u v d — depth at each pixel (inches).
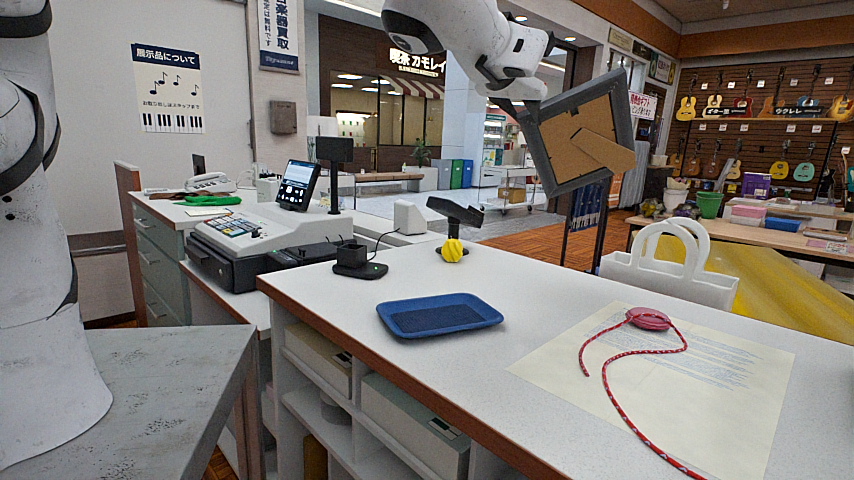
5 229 14.97
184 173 105.50
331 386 33.30
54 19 83.29
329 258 44.64
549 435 18.47
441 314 29.91
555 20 203.84
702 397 21.82
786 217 148.59
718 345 27.72
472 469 22.74
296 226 49.87
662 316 29.56
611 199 119.72
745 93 309.68
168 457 17.06
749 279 61.80
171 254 59.94
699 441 18.53
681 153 351.75
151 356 24.37
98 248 96.29
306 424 36.99
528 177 310.62
